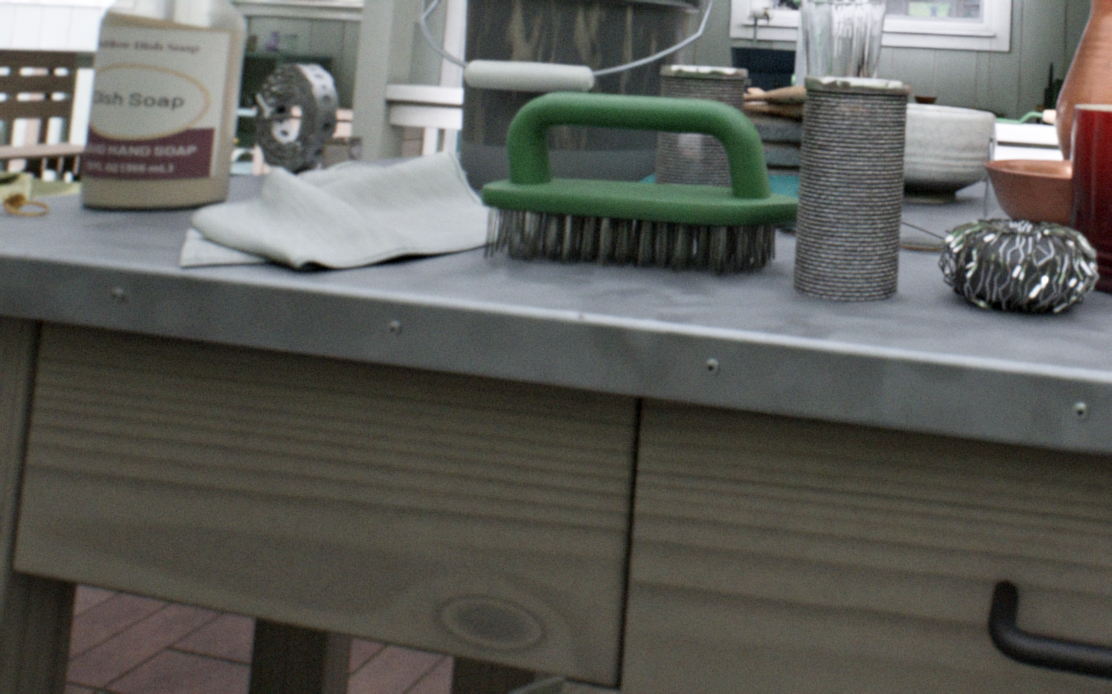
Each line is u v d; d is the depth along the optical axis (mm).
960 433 352
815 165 474
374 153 2428
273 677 977
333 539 429
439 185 592
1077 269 426
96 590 1637
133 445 453
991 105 4509
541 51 700
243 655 1485
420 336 396
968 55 4549
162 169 553
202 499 444
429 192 588
